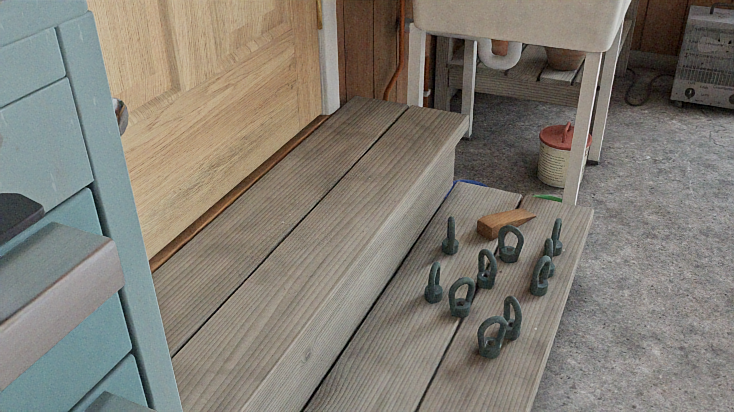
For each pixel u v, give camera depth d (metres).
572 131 2.038
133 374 0.371
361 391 1.147
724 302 1.591
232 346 0.983
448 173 1.631
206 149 1.226
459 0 1.548
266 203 1.301
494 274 1.334
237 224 1.243
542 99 2.186
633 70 2.769
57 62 0.281
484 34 1.568
